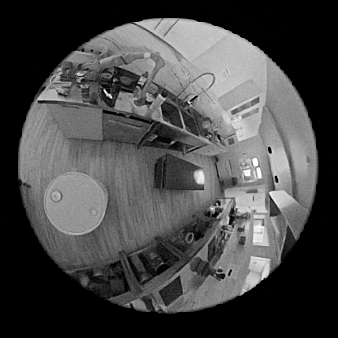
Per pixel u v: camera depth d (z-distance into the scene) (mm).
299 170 544
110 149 1217
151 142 1535
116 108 574
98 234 787
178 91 1060
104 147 1157
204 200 2601
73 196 366
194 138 1432
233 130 2389
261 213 1732
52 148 613
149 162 1645
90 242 673
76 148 865
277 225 839
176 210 1777
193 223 1668
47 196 241
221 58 493
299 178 550
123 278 572
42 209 386
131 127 973
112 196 1087
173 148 1883
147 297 257
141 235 1167
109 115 685
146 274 699
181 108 1333
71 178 382
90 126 724
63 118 453
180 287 454
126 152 1389
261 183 2464
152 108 830
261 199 2274
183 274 550
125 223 1084
